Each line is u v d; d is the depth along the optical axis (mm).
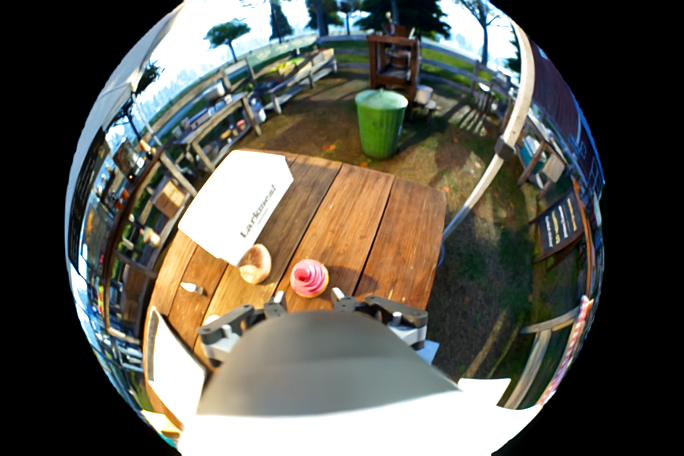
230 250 319
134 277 1015
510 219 1248
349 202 405
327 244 365
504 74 1155
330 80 3052
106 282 484
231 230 313
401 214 378
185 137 1354
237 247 337
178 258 391
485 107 2340
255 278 325
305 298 320
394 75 1567
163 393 156
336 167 461
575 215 388
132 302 923
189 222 341
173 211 1487
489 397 167
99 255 445
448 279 1128
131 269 976
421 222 364
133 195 830
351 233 371
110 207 746
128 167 767
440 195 390
